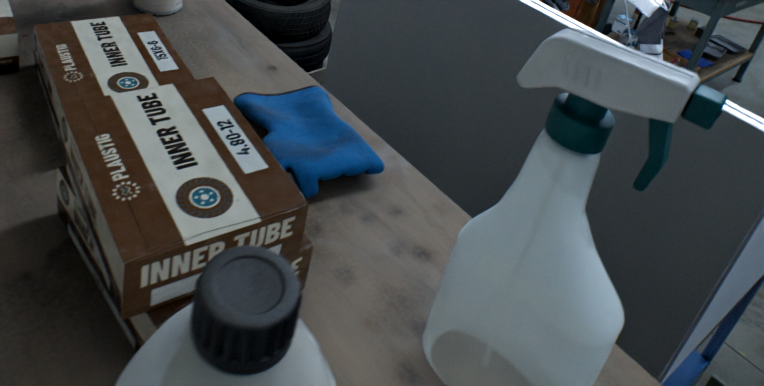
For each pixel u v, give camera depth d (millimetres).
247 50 801
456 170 1582
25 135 590
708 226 1119
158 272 383
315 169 579
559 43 346
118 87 600
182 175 438
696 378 1992
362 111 1849
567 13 4571
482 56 1469
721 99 308
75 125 466
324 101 696
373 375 436
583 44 339
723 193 1092
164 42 688
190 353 189
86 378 400
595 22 4173
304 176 572
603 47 338
